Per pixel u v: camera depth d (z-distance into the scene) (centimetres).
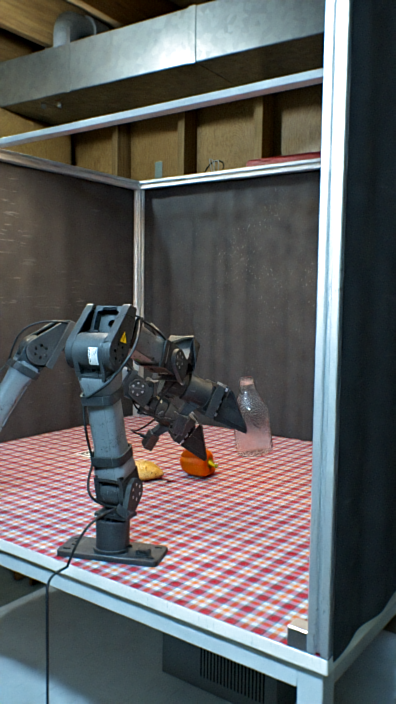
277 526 129.7
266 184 212.1
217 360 227.9
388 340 90.6
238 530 127.2
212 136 301.5
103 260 231.8
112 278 236.5
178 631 97.7
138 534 124.3
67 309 218.9
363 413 85.8
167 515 135.4
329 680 85.3
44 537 122.2
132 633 187.4
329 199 78.4
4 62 294.0
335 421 79.4
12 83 291.9
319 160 196.6
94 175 221.8
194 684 162.3
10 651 177.2
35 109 300.6
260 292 215.7
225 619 91.9
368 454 88.6
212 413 133.4
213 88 266.9
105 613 199.0
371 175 82.4
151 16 272.7
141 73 251.3
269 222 212.3
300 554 115.7
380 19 81.7
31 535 123.1
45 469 170.0
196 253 230.4
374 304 86.8
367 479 88.9
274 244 212.0
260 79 255.3
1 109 299.3
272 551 116.9
